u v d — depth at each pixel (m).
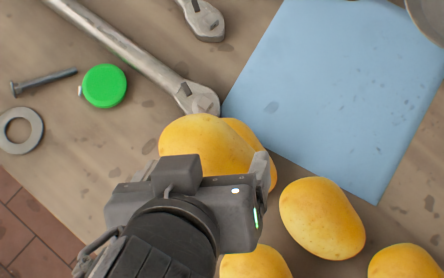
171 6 0.960
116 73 0.928
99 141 0.924
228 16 0.954
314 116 0.919
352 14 0.947
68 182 0.914
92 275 0.504
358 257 0.879
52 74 0.934
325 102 0.923
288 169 0.907
